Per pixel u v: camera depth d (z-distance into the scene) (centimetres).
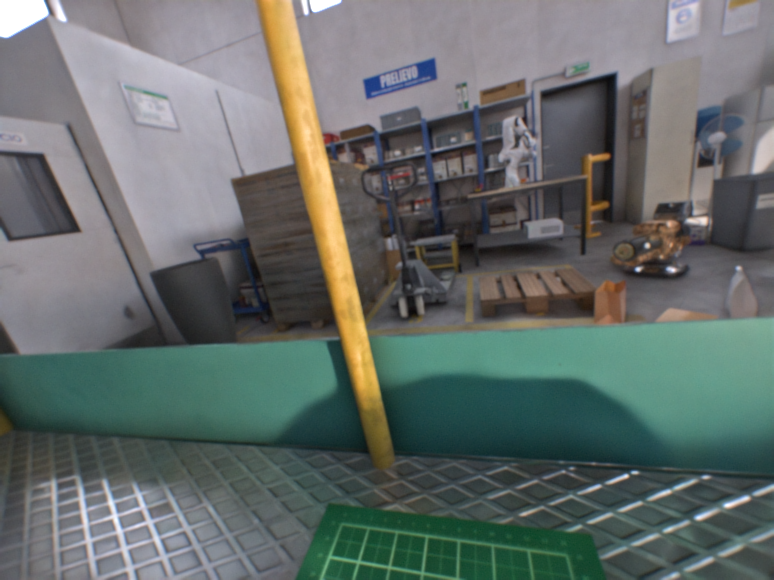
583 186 319.9
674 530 22.0
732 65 388.1
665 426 25.4
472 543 23.3
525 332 25.5
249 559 25.3
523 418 28.4
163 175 289.3
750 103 365.7
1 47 234.9
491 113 467.3
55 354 42.9
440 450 32.0
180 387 38.8
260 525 28.0
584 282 228.2
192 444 40.4
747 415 23.5
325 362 31.8
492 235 429.8
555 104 465.8
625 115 430.0
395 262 370.9
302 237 244.9
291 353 32.5
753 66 384.0
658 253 232.2
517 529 23.6
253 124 418.3
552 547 22.1
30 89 241.4
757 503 22.7
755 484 23.9
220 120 362.7
